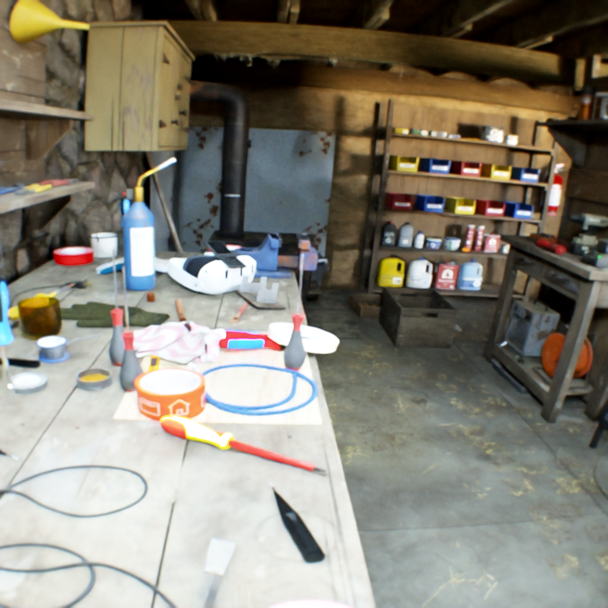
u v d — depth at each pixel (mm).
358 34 2393
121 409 724
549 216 4245
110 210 2373
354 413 2352
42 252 1536
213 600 390
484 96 3794
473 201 3877
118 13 1960
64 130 1278
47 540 454
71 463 586
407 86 3744
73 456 601
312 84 3709
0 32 1021
